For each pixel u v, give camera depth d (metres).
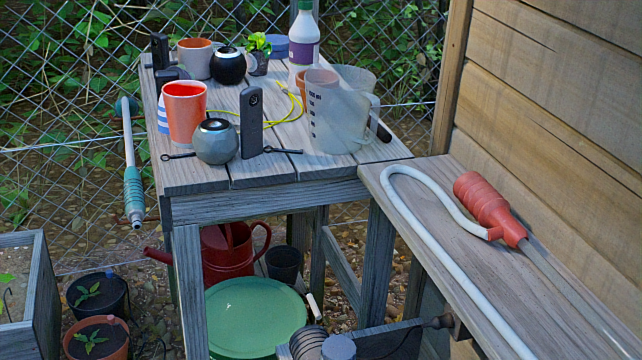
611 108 0.688
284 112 1.227
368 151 1.097
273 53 1.486
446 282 0.759
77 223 1.911
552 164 0.801
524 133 0.852
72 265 2.015
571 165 0.765
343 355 0.928
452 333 1.013
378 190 0.944
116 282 1.769
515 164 0.882
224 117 1.195
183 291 1.097
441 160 1.038
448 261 0.775
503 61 0.880
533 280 0.769
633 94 0.653
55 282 1.758
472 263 0.795
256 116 1.024
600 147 0.721
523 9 0.828
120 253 2.086
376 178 0.976
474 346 1.065
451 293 0.744
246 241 1.668
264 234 2.218
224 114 1.207
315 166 1.041
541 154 0.821
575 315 0.715
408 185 0.961
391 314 1.882
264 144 1.103
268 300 1.522
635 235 0.674
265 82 1.363
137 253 2.089
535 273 0.782
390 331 1.232
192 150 1.071
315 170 1.032
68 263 2.023
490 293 0.744
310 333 1.097
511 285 0.759
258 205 1.054
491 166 0.947
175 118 1.041
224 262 1.660
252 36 1.375
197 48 1.307
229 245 1.629
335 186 1.085
